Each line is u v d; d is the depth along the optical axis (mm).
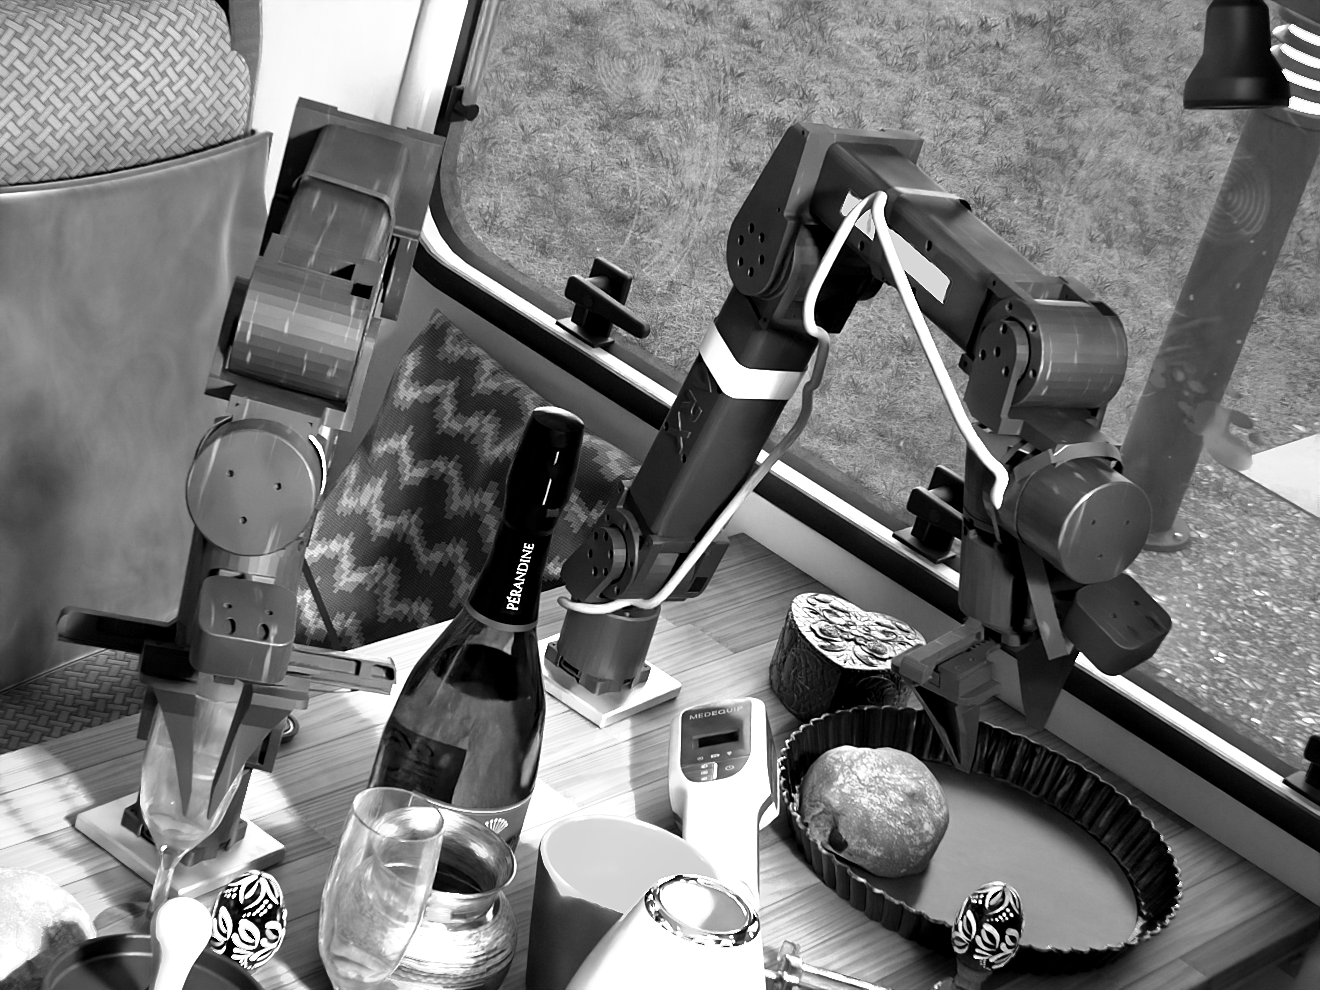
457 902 1818
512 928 1862
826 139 1984
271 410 1608
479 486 2572
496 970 1843
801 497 2500
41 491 2551
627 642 2224
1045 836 2251
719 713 2155
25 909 1764
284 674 1596
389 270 1883
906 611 2461
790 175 1992
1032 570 1851
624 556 2176
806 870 2129
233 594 1601
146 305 2649
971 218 1932
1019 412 1838
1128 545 1813
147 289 2646
